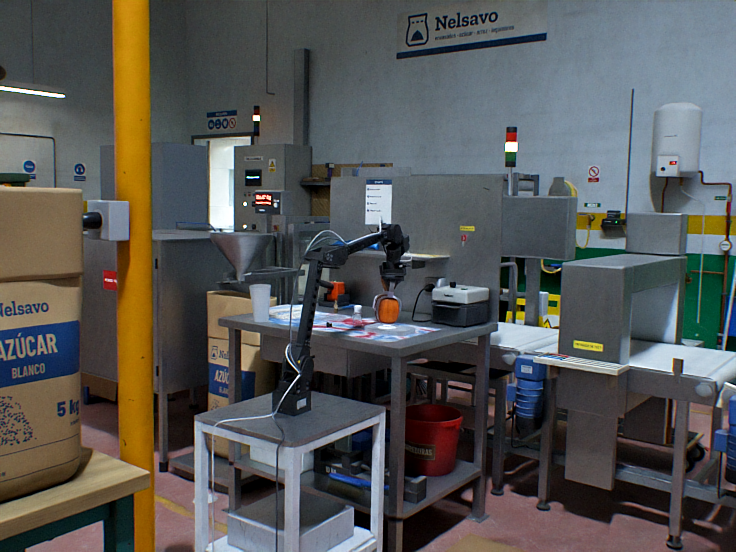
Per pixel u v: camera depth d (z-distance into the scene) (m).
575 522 3.104
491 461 3.820
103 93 8.353
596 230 6.128
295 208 7.881
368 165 7.540
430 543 2.886
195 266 3.650
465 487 3.463
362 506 2.695
